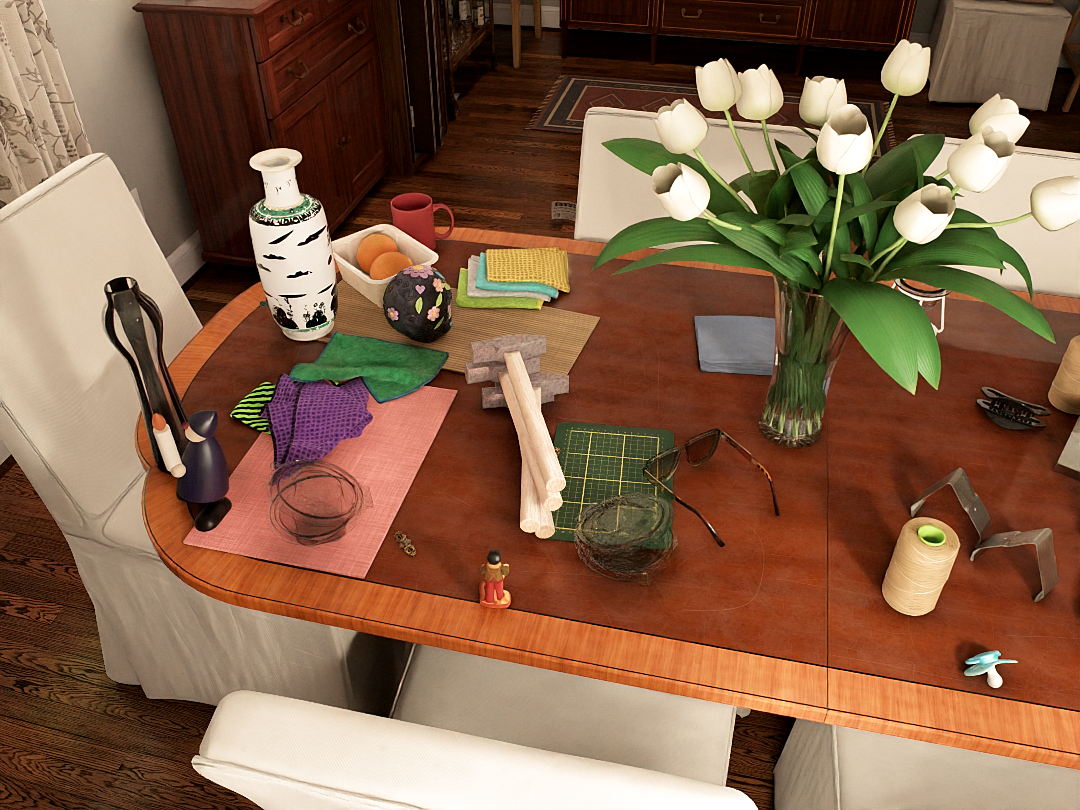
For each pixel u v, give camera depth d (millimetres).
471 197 3664
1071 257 1667
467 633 1084
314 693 1650
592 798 700
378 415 1396
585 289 1683
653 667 1045
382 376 1444
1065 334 1565
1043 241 1672
